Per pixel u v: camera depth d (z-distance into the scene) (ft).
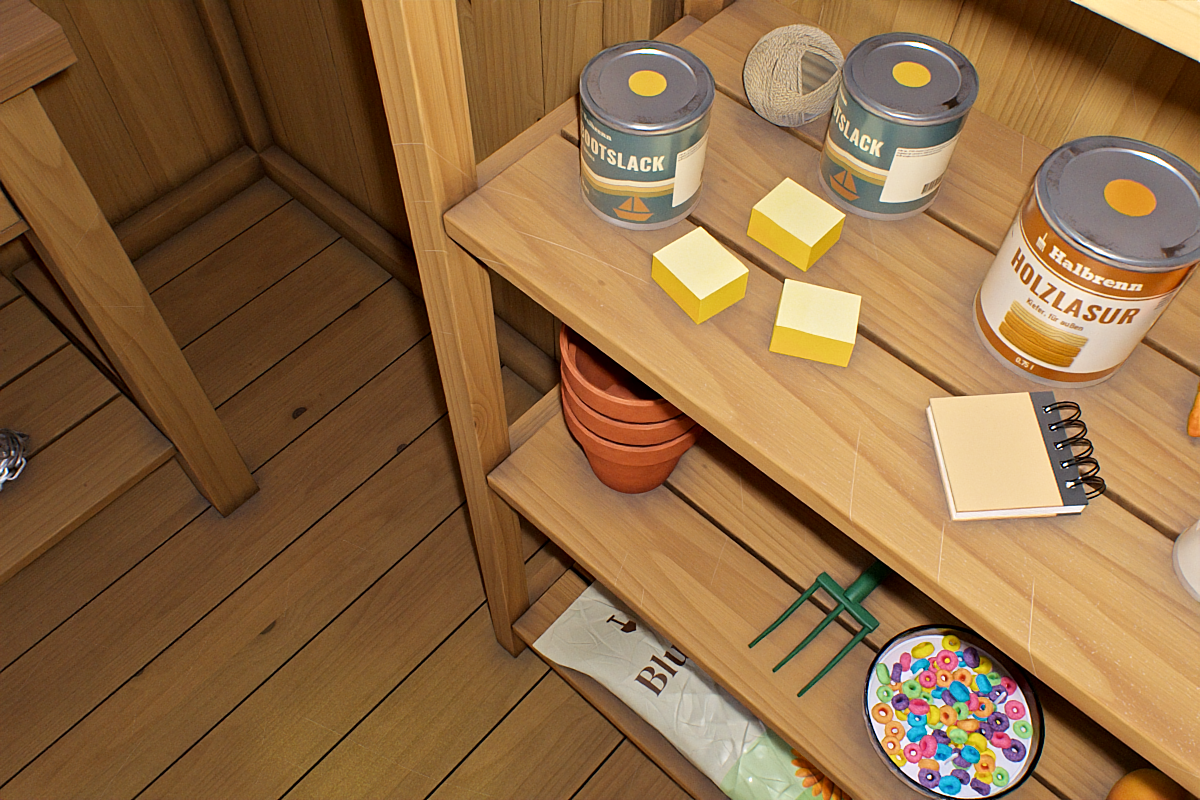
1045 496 1.914
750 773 4.002
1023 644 1.817
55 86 5.356
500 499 3.627
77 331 5.158
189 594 5.092
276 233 6.397
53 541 4.493
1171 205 1.878
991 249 2.336
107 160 5.853
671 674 4.242
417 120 2.131
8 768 4.627
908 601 3.181
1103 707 1.764
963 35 2.639
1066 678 1.788
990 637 1.872
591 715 4.796
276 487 5.426
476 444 3.236
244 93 6.138
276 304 6.092
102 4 5.285
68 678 4.854
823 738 2.949
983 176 2.446
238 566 5.178
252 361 5.865
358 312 6.070
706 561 3.244
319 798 4.577
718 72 2.636
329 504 5.376
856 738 2.950
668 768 4.232
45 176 3.393
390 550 5.238
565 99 4.039
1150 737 1.730
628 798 4.596
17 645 4.939
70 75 5.383
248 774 4.628
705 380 2.113
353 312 6.069
